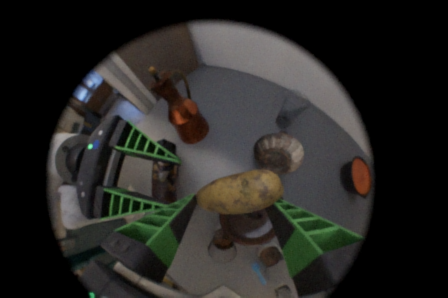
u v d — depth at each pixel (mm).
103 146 66
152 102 559
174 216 62
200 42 302
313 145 283
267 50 211
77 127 1305
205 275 325
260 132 340
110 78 252
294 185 293
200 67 476
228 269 310
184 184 387
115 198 70
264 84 356
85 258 617
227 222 206
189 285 333
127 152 80
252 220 199
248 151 344
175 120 274
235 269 304
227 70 419
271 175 54
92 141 61
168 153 82
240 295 276
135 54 240
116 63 215
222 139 372
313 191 271
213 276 317
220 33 217
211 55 372
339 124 244
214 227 342
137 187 450
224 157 362
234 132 364
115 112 2427
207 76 444
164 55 340
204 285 319
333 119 255
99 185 70
